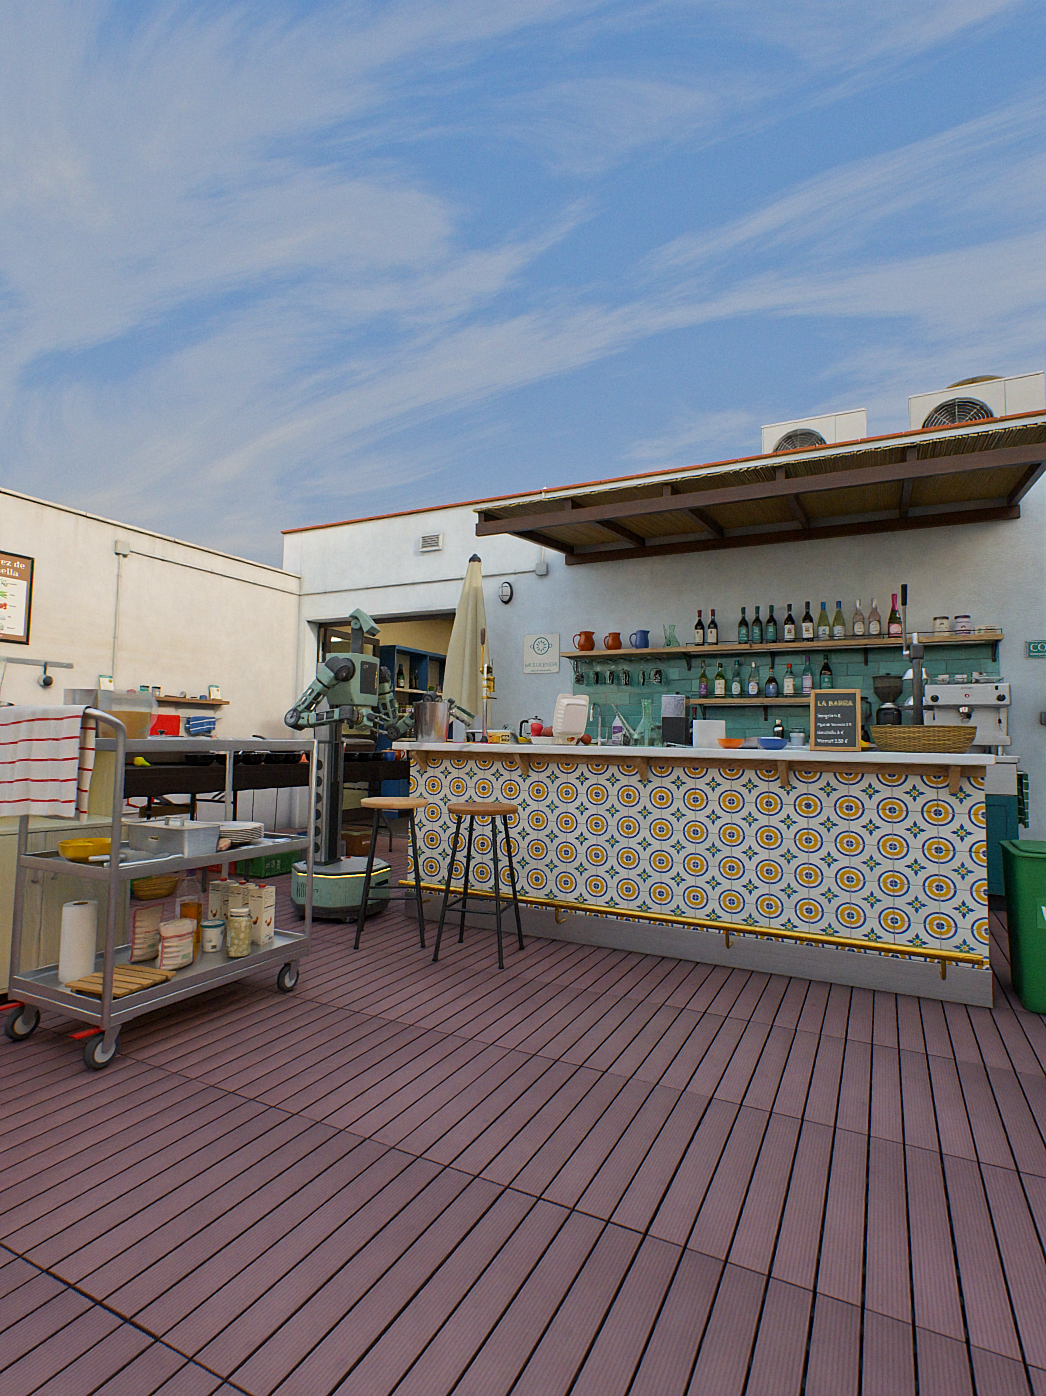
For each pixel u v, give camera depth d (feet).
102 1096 6.074
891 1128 5.791
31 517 16.915
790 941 9.589
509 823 11.638
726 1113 5.979
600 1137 5.581
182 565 20.560
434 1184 4.958
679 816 10.381
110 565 18.635
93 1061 6.480
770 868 9.766
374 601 23.149
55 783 6.565
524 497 20.867
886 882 9.134
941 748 8.688
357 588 23.424
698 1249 4.368
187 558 20.712
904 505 14.937
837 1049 7.279
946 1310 3.929
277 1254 4.263
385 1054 6.977
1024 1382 3.490
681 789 10.395
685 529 18.052
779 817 9.757
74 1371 3.457
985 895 8.631
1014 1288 4.099
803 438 20.393
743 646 16.839
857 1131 5.736
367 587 23.235
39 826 8.322
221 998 8.381
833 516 16.985
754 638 17.193
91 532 18.199
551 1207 4.736
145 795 12.802
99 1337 3.654
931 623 15.906
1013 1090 6.469
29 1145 5.337
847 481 12.182
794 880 9.618
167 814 15.367
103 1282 4.020
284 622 24.046
